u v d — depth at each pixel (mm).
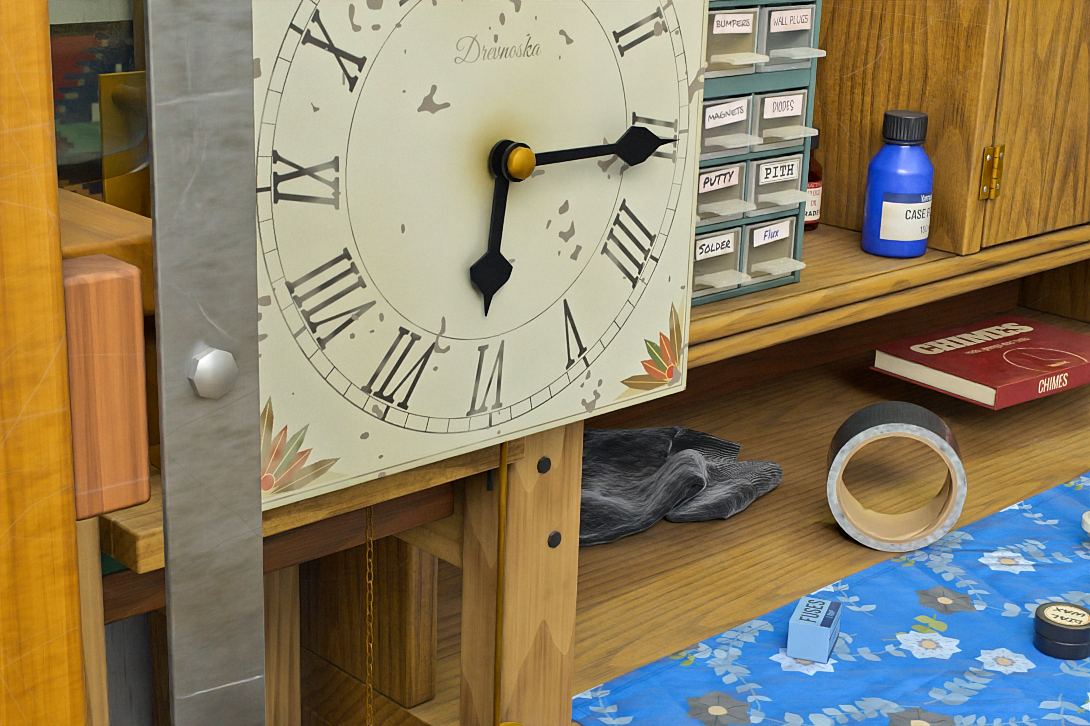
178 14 288
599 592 1100
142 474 309
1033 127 1254
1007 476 1327
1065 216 1319
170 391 305
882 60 1252
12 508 289
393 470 640
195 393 309
